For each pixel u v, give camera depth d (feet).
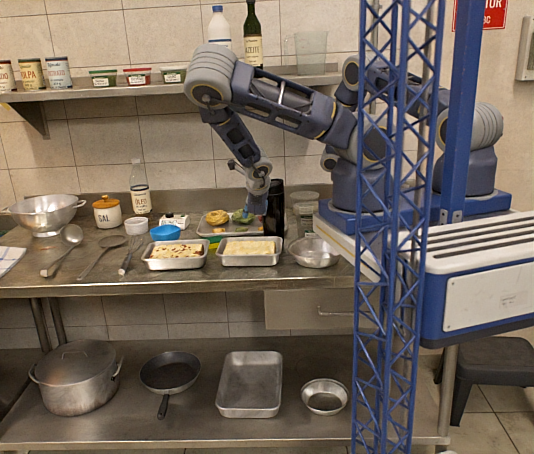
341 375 6.467
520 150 6.412
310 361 6.795
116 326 7.607
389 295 2.408
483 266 2.475
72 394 5.878
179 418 5.867
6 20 6.047
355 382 3.024
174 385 6.442
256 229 5.949
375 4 5.754
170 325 7.563
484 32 5.915
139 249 5.546
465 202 3.569
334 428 5.574
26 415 6.067
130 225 5.940
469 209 3.599
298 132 3.304
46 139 6.552
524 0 5.773
